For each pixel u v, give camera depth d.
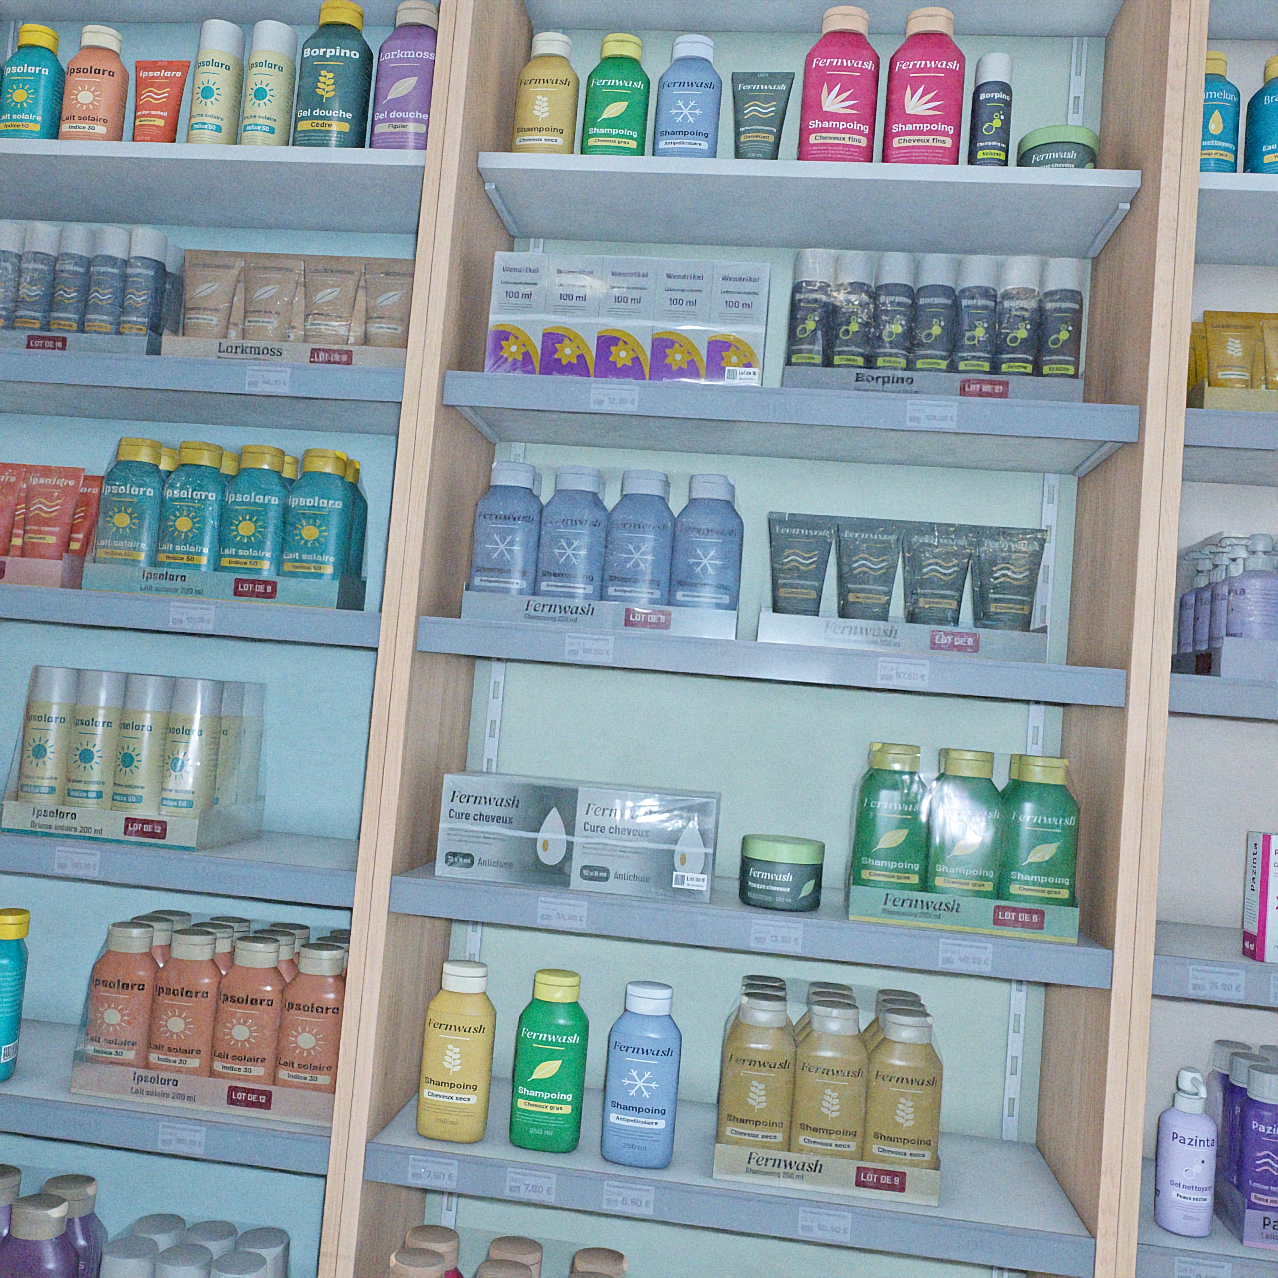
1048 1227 1.202
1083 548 1.440
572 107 1.469
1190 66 1.240
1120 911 1.193
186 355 1.412
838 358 1.324
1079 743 1.388
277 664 1.603
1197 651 1.316
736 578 1.328
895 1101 1.242
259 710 1.496
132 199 1.581
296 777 1.590
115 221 1.664
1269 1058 1.307
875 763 1.278
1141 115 1.329
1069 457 1.408
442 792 1.459
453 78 1.333
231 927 1.407
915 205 1.400
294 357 1.398
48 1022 1.600
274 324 1.413
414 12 1.494
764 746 1.521
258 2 1.612
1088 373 1.482
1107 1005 1.199
